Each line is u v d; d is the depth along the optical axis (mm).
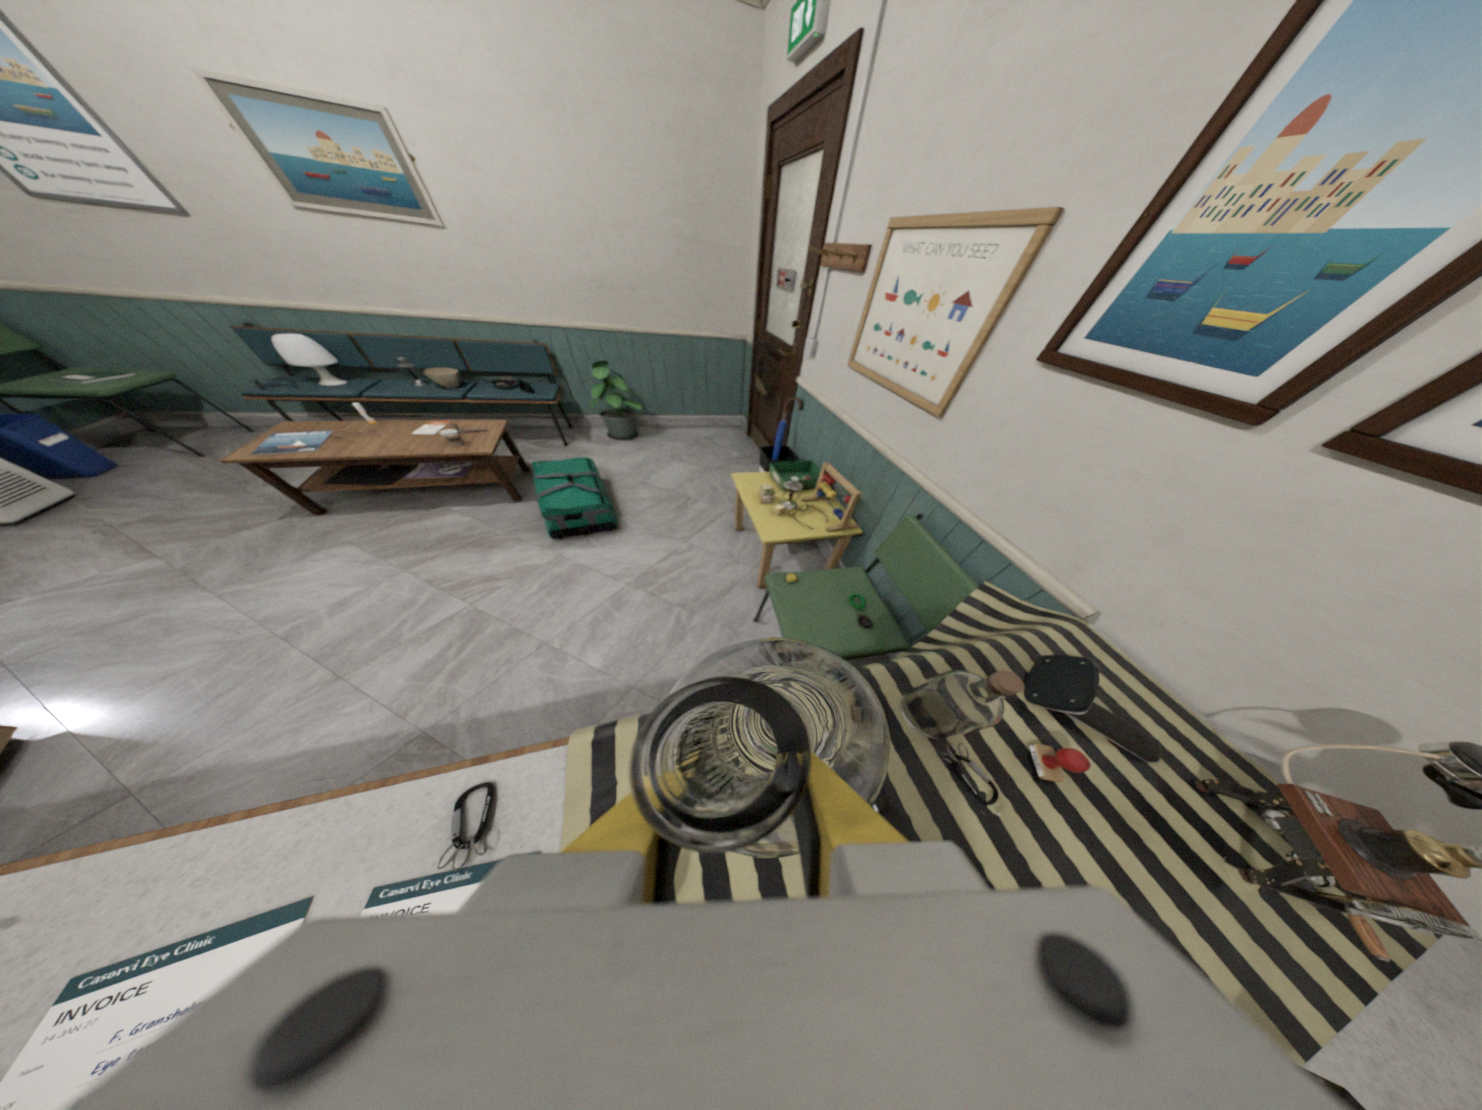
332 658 1304
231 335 2089
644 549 1944
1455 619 400
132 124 1496
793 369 2057
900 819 440
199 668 1228
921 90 930
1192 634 613
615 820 63
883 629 1154
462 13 1474
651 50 1654
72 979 292
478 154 1777
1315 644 493
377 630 1408
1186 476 586
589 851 55
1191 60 506
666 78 1728
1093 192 635
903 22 945
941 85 874
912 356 1120
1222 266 507
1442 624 408
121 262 1781
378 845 373
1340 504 456
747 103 1853
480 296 2224
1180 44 513
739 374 3057
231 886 340
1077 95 632
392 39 1483
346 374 2379
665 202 2081
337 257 1944
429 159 1753
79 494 1802
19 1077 259
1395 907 334
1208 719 598
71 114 1445
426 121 1663
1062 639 696
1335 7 399
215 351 2130
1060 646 682
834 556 1727
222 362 2177
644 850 55
